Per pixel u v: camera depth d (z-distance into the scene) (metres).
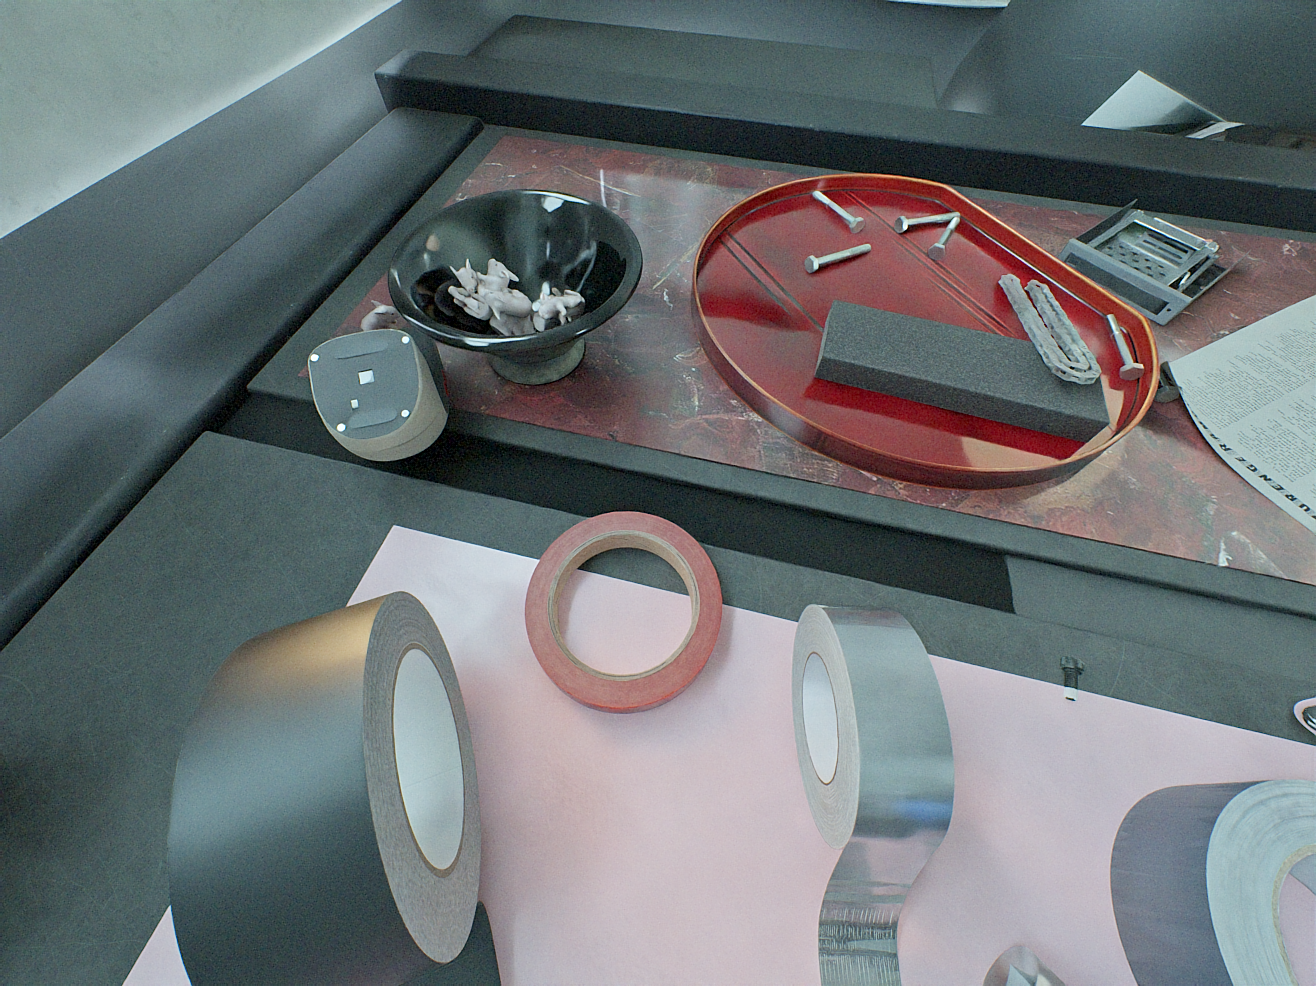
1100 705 0.274
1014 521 0.335
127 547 0.319
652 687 0.260
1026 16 0.739
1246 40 0.583
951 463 0.351
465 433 0.373
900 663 0.199
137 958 0.215
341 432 0.298
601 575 0.312
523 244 0.398
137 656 0.283
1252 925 0.187
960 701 0.274
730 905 0.227
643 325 0.436
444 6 0.855
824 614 0.225
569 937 0.220
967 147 0.544
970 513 0.338
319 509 0.335
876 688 0.192
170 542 0.321
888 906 0.214
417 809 0.223
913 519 0.337
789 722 0.268
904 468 0.338
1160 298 0.436
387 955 0.148
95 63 0.404
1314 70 0.587
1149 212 0.548
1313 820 0.205
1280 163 0.527
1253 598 0.310
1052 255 0.460
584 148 0.608
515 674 0.279
